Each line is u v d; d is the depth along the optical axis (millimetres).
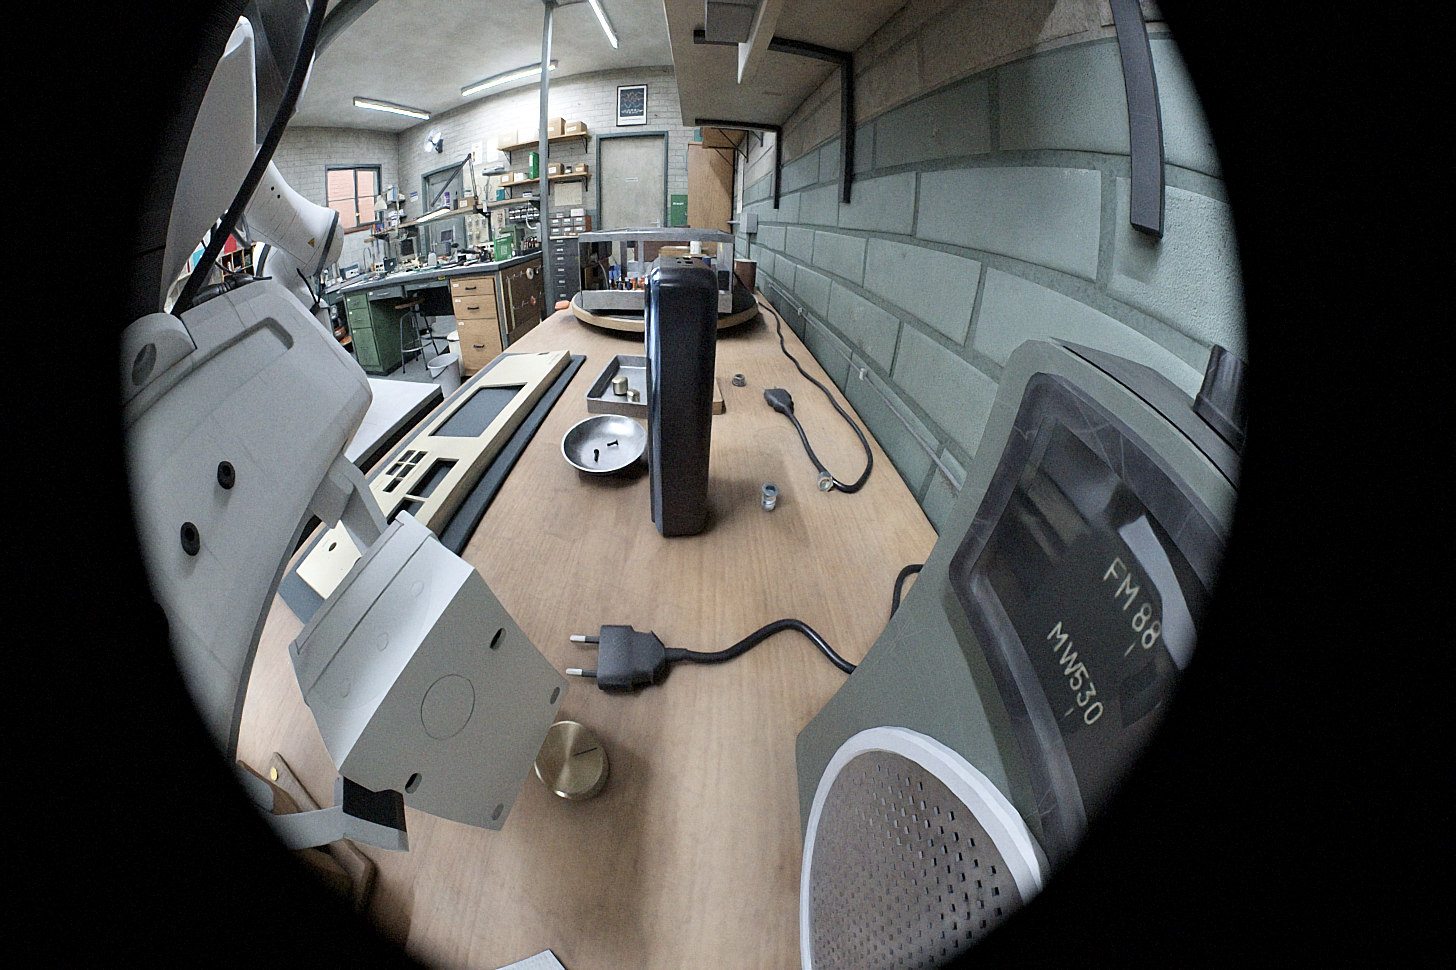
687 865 60
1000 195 159
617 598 186
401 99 2534
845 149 409
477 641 62
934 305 261
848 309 463
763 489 253
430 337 2742
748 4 192
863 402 412
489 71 2764
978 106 159
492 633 68
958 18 142
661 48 2905
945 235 235
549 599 178
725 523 245
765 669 146
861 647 148
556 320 725
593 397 404
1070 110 71
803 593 187
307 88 1157
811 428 362
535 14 1952
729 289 595
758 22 195
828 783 62
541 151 2298
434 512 196
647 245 1624
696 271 169
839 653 147
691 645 160
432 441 285
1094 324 87
